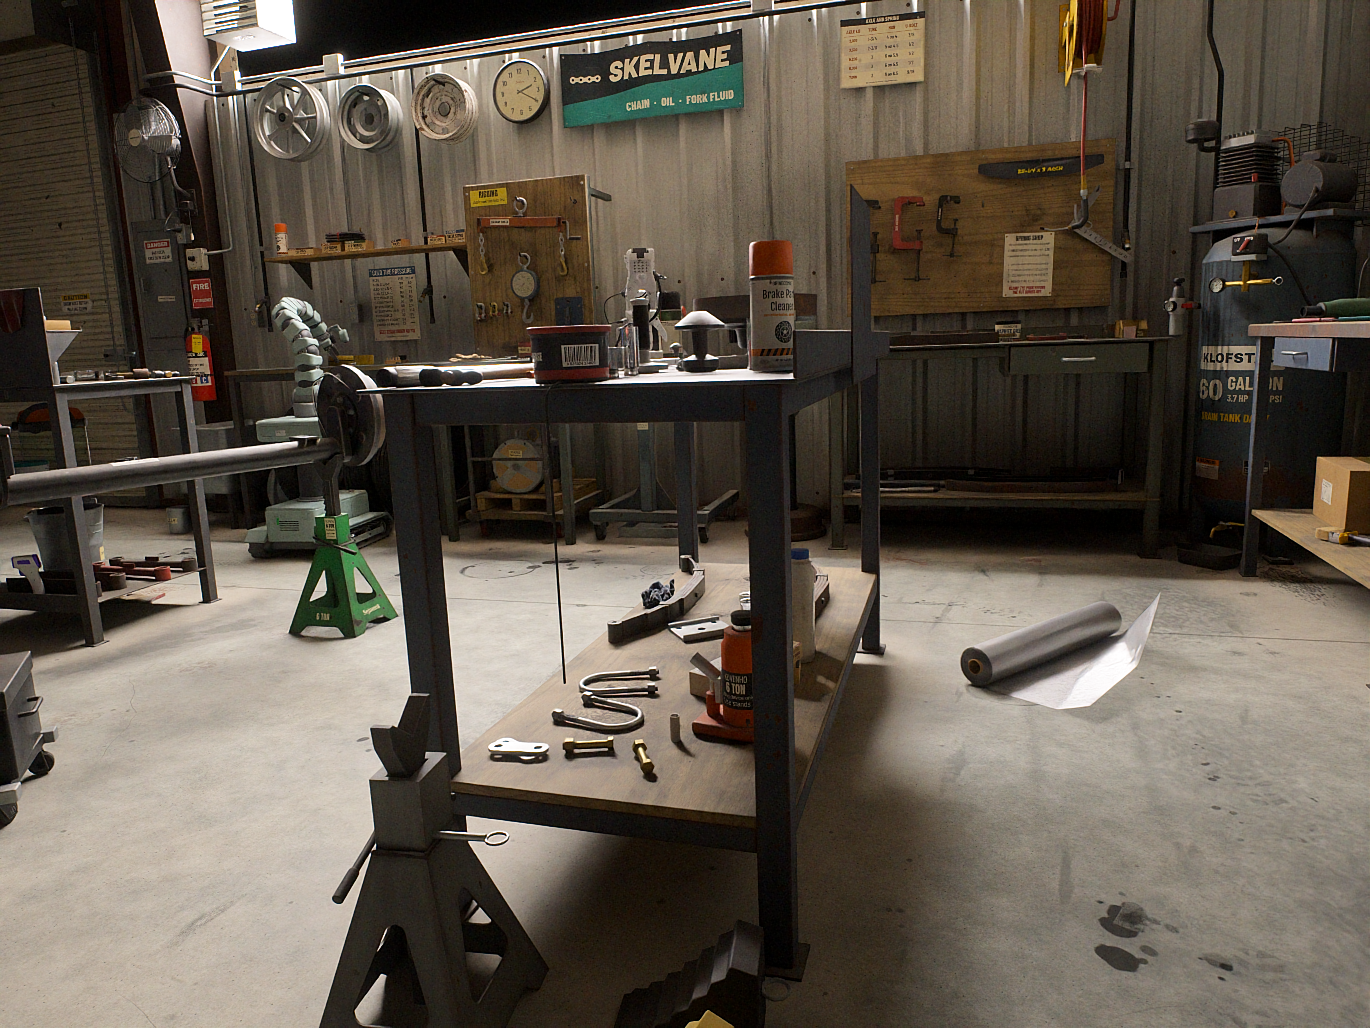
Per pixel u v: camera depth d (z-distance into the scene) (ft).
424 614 4.526
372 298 16.787
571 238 14.118
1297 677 7.576
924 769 6.259
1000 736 6.719
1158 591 10.202
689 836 4.332
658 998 3.987
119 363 18.676
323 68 16.191
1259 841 5.204
